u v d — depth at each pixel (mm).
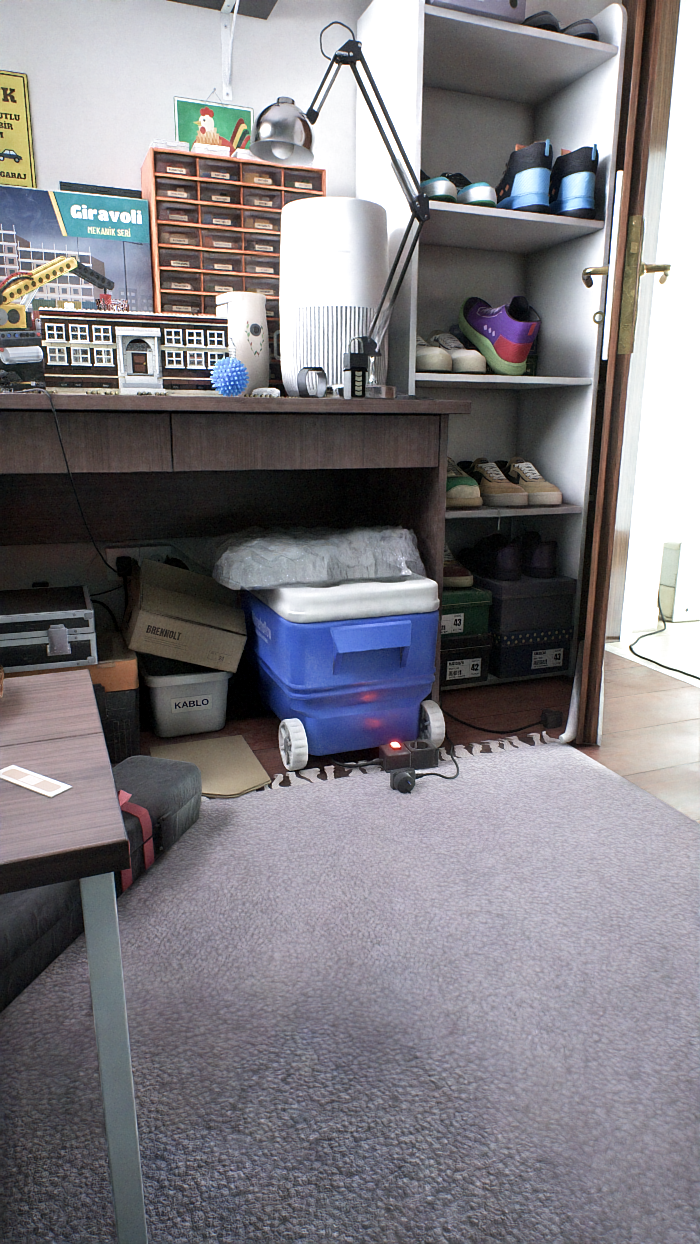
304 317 1662
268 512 2064
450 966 1010
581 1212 696
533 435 2246
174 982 979
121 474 1908
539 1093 819
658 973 1000
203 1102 806
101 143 1775
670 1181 725
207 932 1075
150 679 1690
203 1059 861
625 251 1474
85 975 990
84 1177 726
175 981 980
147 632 1628
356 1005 942
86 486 1885
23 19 1670
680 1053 873
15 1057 862
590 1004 945
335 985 975
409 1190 715
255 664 1802
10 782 594
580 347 2023
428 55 1825
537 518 2262
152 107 1796
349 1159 745
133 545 1995
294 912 1120
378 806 1430
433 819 1385
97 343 1420
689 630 2691
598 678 1676
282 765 1614
